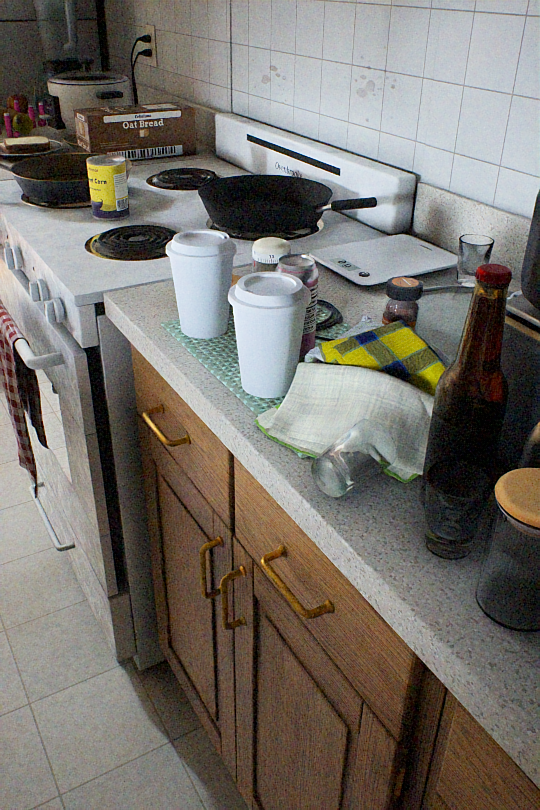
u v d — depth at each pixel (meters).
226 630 1.096
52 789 1.379
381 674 0.700
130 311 1.063
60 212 1.483
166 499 1.209
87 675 1.601
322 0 1.467
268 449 0.763
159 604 1.435
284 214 1.311
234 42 1.809
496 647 0.543
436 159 1.294
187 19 1.988
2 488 2.169
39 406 1.359
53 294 1.245
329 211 1.515
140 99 2.393
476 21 1.141
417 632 0.571
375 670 0.709
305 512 0.693
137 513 1.376
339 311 1.073
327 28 1.475
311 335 0.893
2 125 2.260
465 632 0.555
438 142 1.279
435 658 0.558
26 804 1.354
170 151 1.912
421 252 1.248
